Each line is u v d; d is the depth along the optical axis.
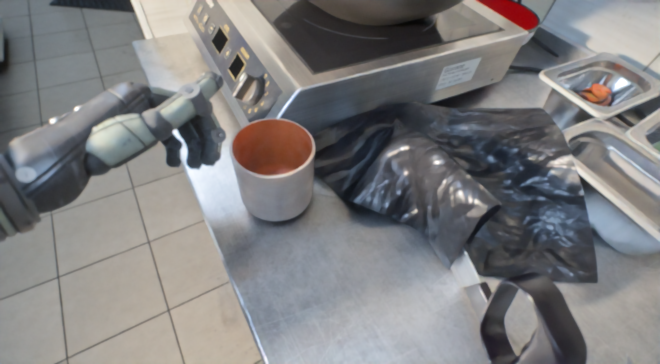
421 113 0.440
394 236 0.343
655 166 0.357
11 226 0.187
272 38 0.374
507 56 0.466
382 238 0.340
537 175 0.365
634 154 0.371
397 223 0.354
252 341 1.071
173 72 0.481
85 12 2.240
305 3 0.435
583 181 0.353
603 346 0.293
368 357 0.269
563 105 0.452
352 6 0.334
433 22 0.436
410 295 0.305
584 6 0.562
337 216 0.352
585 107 0.415
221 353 1.041
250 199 0.309
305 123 0.361
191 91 0.235
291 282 0.302
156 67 0.484
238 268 0.306
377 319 0.289
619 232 0.340
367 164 0.381
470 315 0.299
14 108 1.617
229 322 1.100
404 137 0.342
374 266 0.320
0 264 1.146
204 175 0.369
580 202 0.341
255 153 0.346
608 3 0.533
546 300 0.213
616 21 0.533
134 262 1.196
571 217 0.344
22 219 0.188
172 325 1.079
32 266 1.152
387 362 0.268
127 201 1.352
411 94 0.419
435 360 0.273
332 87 0.340
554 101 0.462
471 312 0.301
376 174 0.337
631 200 0.382
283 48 0.363
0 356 0.980
